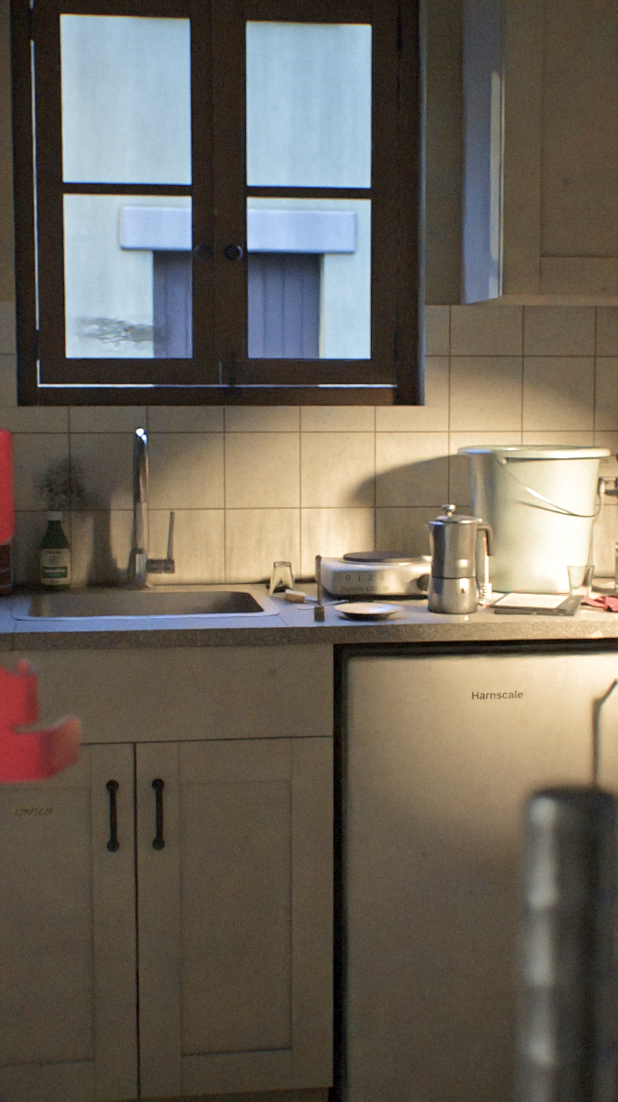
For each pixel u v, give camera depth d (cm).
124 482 324.1
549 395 335.1
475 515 313.8
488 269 308.0
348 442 329.9
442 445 332.9
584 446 322.9
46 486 321.9
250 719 274.5
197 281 329.8
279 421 327.4
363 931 282.2
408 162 333.8
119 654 270.1
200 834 276.1
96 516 324.0
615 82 299.4
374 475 331.4
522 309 332.4
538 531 305.9
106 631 267.1
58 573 317.0
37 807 271.4
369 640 273.8
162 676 271.5
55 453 321.5
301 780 276.9
